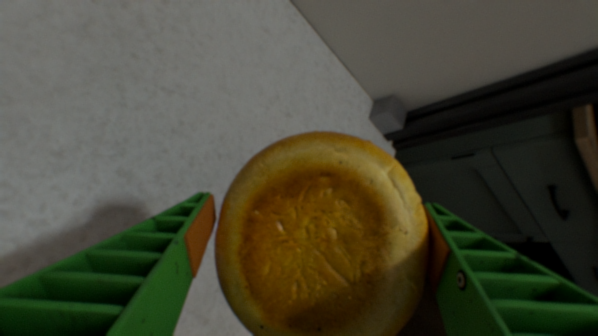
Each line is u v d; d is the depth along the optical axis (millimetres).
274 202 104
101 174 243
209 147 305
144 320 73
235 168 320
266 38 376
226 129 321
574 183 844
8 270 201
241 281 105
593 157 728
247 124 338
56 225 220
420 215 99
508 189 950
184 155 288
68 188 228
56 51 237
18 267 204
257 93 354
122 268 86
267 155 107
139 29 280
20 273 204
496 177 926
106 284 76
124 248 94
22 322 71
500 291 81
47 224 217
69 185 229
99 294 79
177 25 304
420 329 1751
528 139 804
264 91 361
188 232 95
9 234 204
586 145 710
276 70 378
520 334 65
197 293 276
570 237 1032
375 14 391
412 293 98
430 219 104
